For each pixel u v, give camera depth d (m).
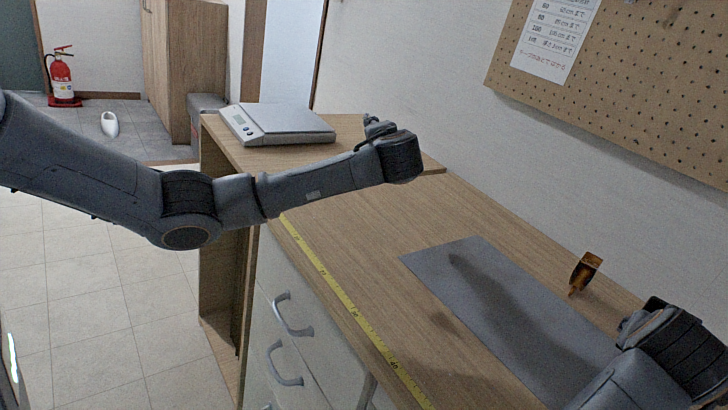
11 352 0.213
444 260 0.782
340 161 0.570
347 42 1.521
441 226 0.896
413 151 0.577
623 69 0.773
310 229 0.776
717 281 0.722
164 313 1.530
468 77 1.097
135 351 1.373
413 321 0.627
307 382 0.778
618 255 0.850
